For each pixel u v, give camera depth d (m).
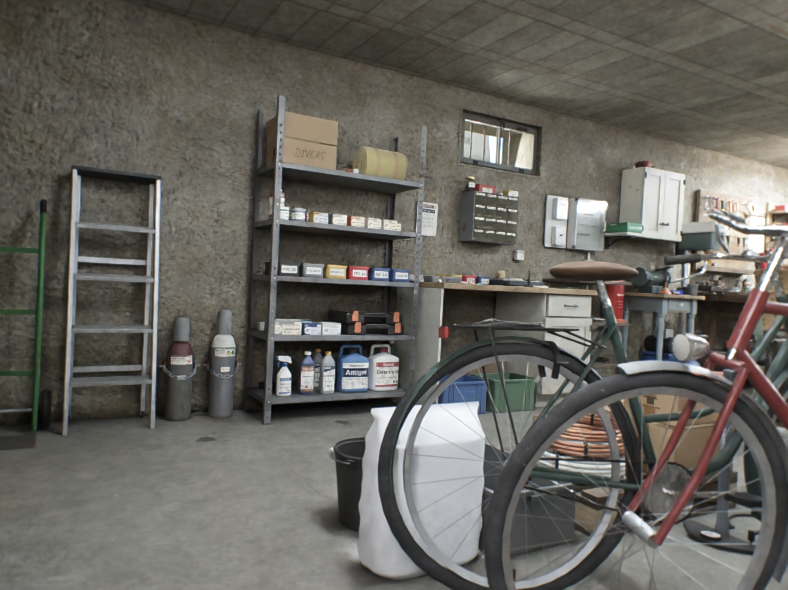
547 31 3.423
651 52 3.654
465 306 4.553
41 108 3.145
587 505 2.066
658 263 5.645
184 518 2.042
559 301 4.247
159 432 3.114
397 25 3.437
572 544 1.988
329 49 3.843
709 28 3.302
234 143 3.643
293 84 3.820
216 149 3.595
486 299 4.649
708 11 3.109
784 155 6.071
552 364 1.688
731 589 1.746
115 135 3.321
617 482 1.659
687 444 2.279
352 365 3.716
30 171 3.133
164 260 3.465
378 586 1.649
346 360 3.703
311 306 3.936
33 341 3.169
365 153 3.769
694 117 4.925
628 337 5.485
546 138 4.903
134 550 1.796
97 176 3.234
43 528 1.921
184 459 2.684
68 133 3.207
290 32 3.611
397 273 3.803
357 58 3.972
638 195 5.185
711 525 2.224
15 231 3.107
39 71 3.136
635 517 1.288
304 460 2.750
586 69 3.975
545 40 3.546
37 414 2.984
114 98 3.311
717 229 1.460
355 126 4.038
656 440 2.315
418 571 1.706
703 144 5.772
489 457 2.409
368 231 3.666
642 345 5.591
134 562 1.723
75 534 1.887
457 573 1.583
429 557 1.576
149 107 3.398
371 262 4.139
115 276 3.170
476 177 4.557
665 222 5.297
